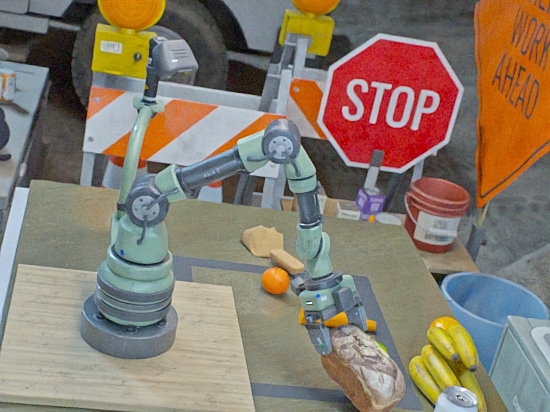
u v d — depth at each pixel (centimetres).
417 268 239.3
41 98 369.5
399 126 328.5
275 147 165.7
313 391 182.5
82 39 496.1
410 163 334.7
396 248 247.5
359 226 255.3
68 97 563.3
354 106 323.7
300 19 355.3
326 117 324.3
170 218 237.3
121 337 175.1
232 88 639.9
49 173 463.9
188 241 228.1
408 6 848.7
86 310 180.5
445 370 184.4
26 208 227.1
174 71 194.8
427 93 324.6
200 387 173.6
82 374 170.2
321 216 174.1
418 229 313.4
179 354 181.7
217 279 214.3
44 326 181.3
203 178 169.7
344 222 255.7
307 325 175.8
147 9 286.6
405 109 326.1
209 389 173.6
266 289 211.9
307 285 175.6
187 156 306.8
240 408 170.3
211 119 306.3
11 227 217.9
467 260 316.0
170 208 242.5
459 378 186.4
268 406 175.5
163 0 287.8
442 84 323.8
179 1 492.8
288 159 165.2
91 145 301.5
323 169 540.1
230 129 307.7
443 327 201.7
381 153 331.6
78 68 501.8
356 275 229.4
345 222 255.9
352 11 841.4
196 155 307.2
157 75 202.4
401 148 332.0
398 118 327.2
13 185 296.4
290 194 498.7
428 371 189.5
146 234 171.9
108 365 174.1
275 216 250.5
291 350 194.0
